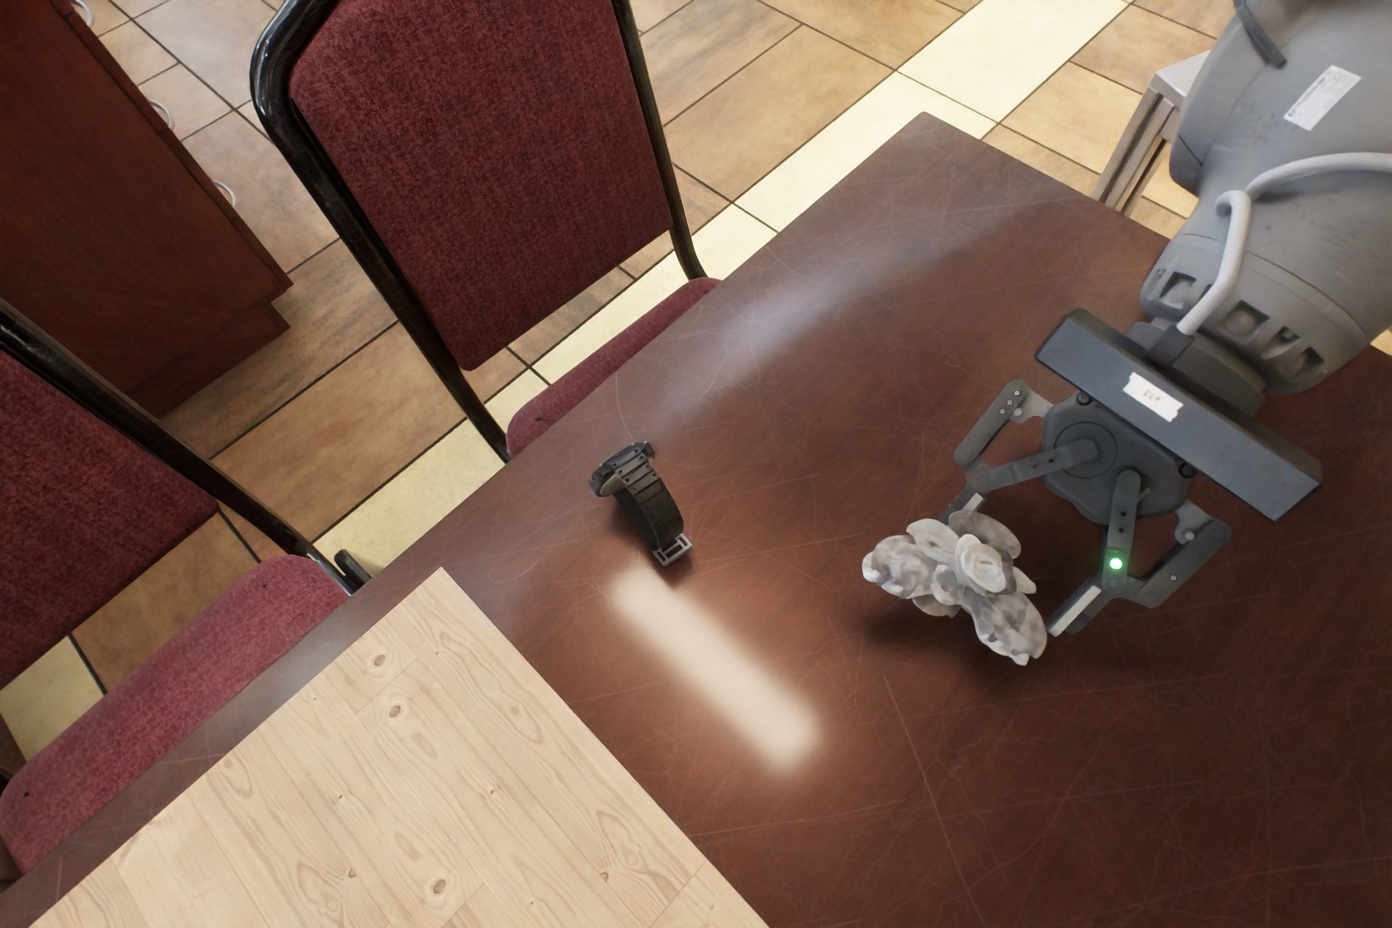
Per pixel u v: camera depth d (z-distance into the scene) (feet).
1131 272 2.089
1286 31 1.176
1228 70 1.217
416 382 5.050
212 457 4.869
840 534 1.774
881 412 1.923
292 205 5.911
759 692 1.616
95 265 4.141
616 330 5.163
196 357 4.944
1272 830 1.445
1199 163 1.300
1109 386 1.147
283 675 1.690
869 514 1.794
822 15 6.678
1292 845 1.431
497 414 4.896
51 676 4.240
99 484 2.408
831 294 2.110
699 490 1.848
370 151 2.294
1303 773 1.487
